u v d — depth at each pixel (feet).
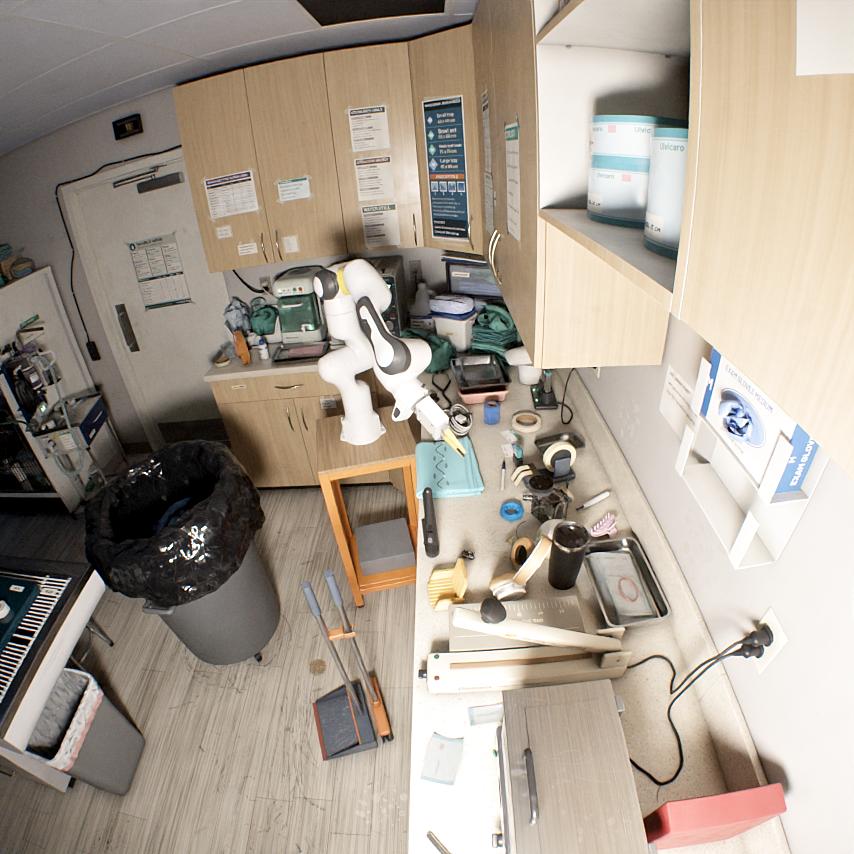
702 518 2.936
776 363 0.785
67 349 9.188
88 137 6.982
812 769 1.528
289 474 9.242
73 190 7.533
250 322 8.767
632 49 2.111
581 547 3.385
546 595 3.677
